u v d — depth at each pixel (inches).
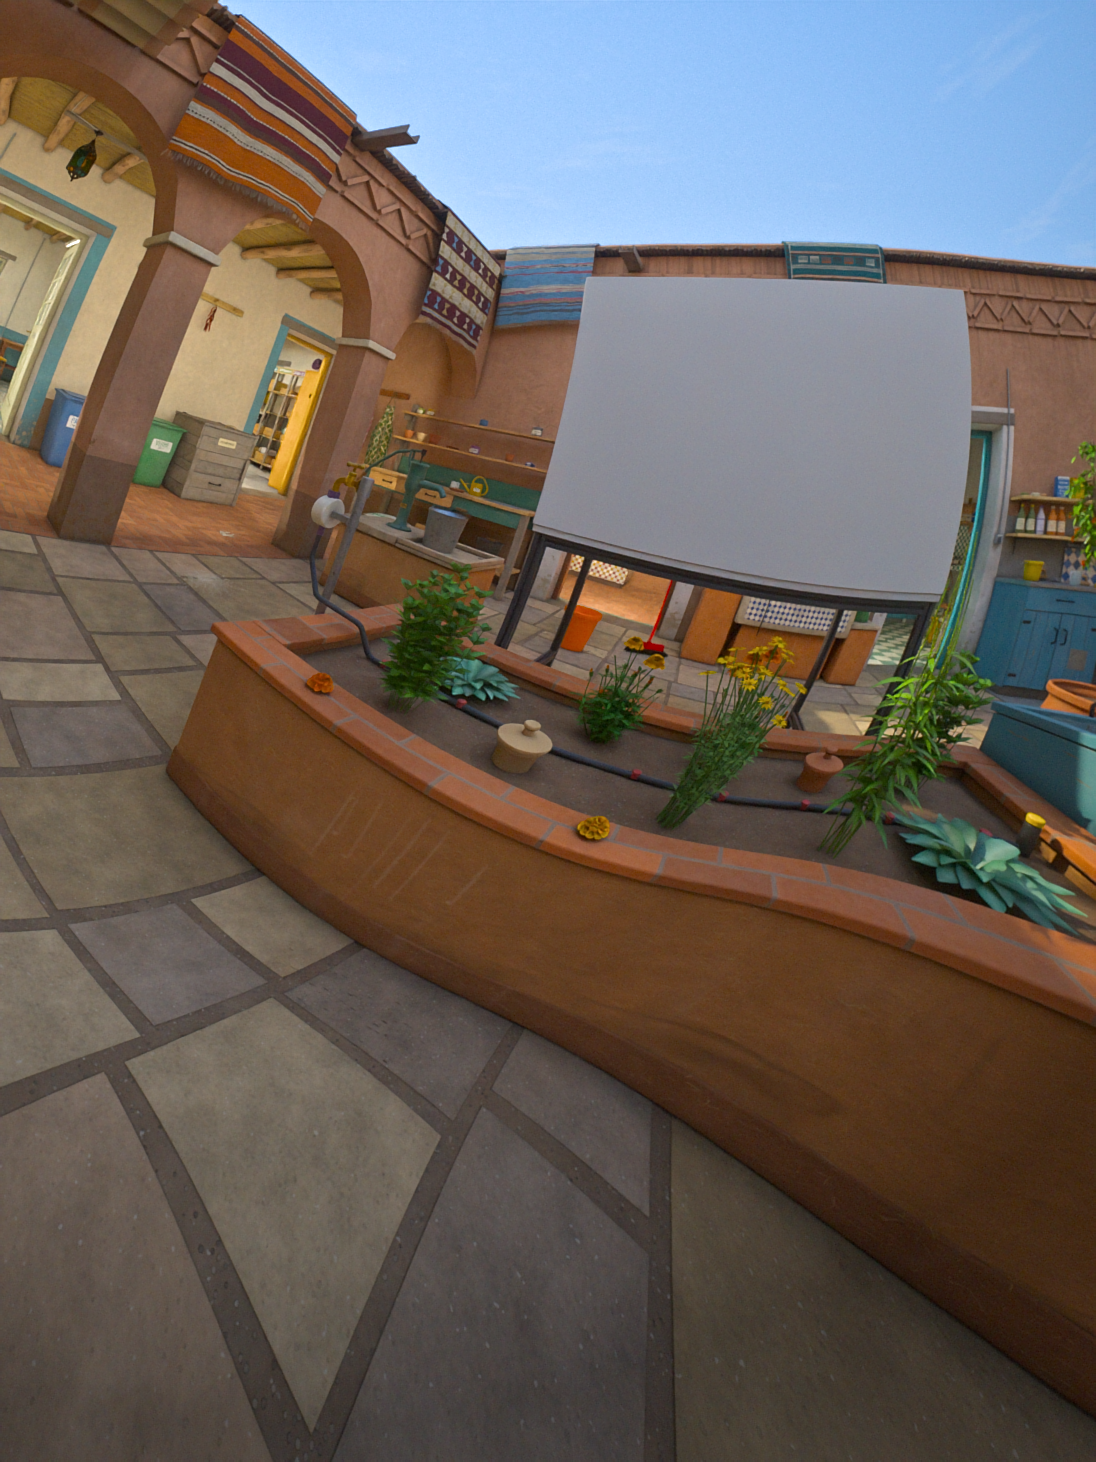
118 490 91.75
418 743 22.88
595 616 88.17
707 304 44.44
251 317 204.91
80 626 54.63
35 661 42.29
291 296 218.90
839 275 91.32
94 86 88.66
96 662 47.41
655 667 24.53
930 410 18.88
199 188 100.56
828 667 48.19
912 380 21.85
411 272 152.47
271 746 26.54
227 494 170.64
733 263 127.36
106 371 94.50
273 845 21.33
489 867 12.80
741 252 124.40
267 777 25.25
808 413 31.79
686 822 10.96
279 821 22.45
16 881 11.40
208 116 93.43
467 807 16.10
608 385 50.64
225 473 170.71
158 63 90.91
